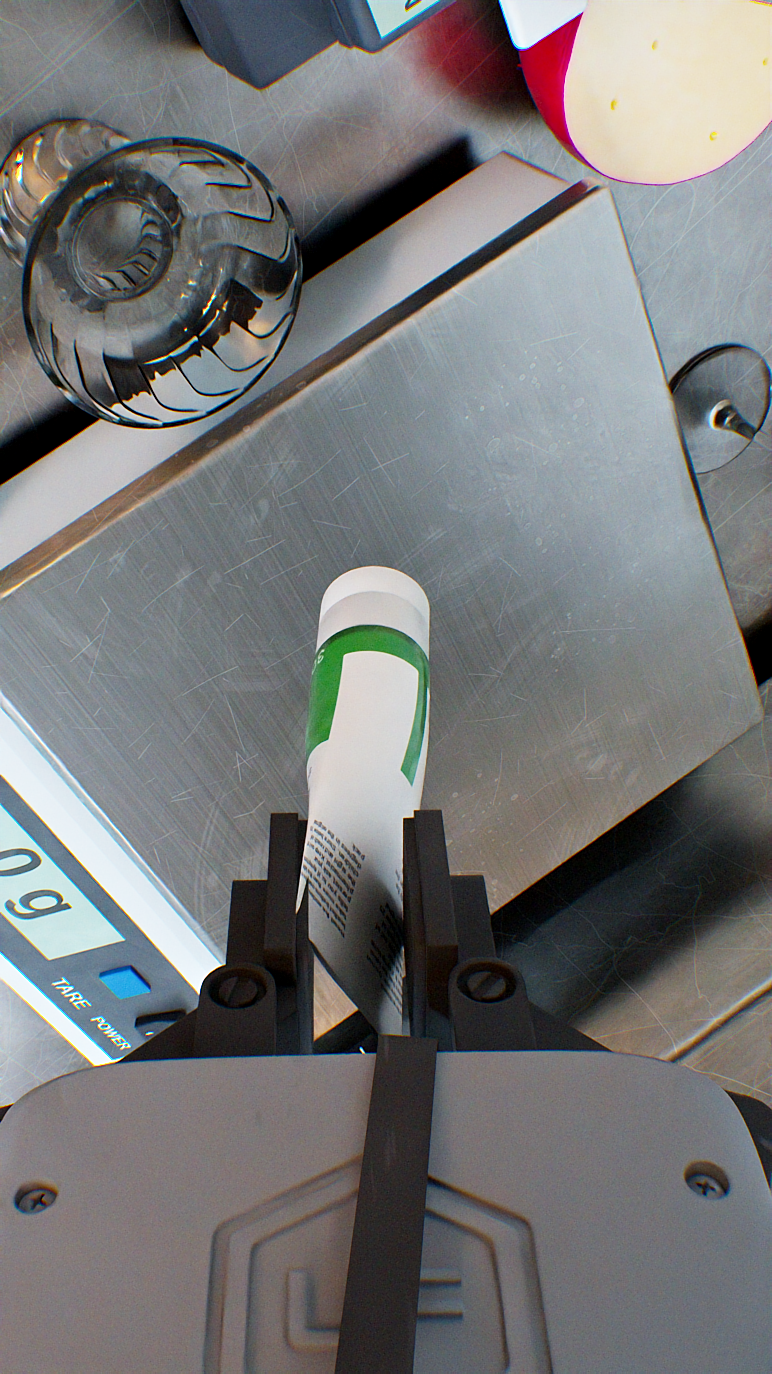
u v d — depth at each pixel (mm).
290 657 603
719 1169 180
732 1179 179
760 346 763
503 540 621
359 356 542
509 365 573
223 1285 167
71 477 578
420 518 595
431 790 684
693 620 701
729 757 850
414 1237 166
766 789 826
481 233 578
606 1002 778
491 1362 157
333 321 578
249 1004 228
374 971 263
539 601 649
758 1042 730
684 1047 746
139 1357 159
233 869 654
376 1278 161
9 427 604
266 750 625
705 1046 740
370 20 491
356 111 597
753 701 755
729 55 593
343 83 588
